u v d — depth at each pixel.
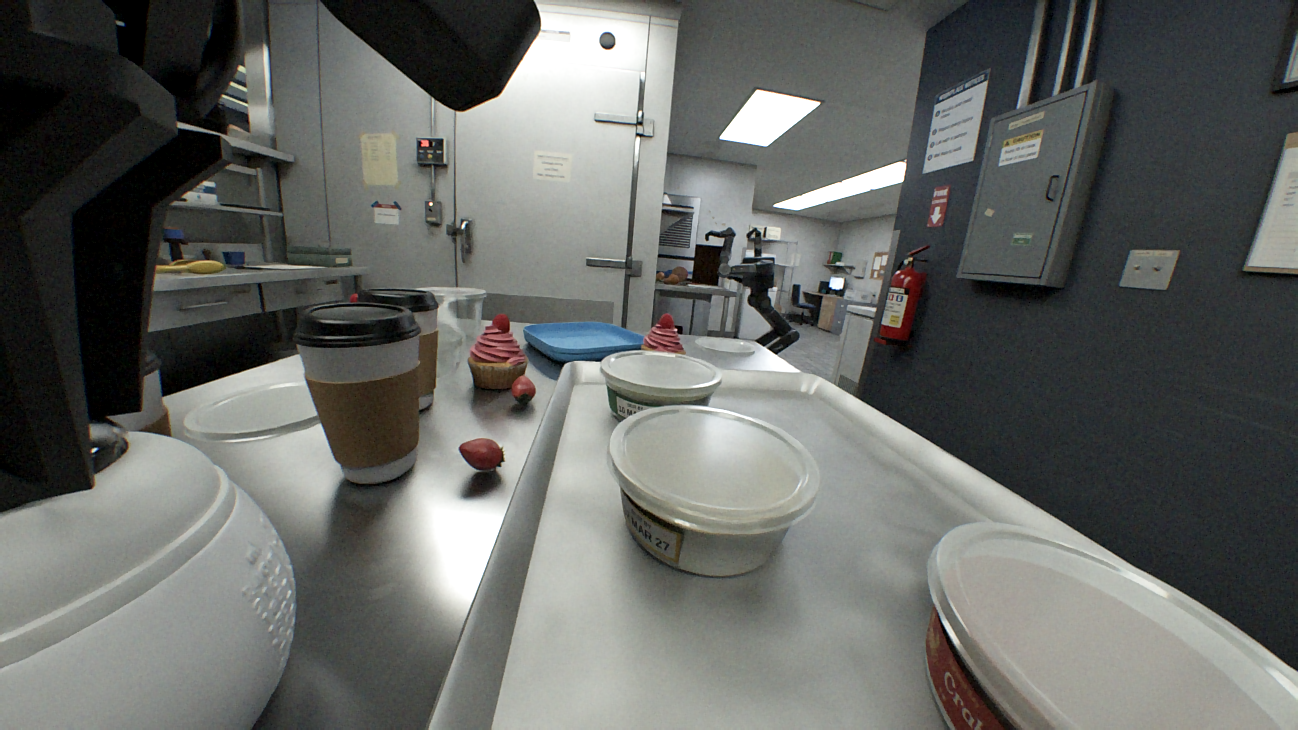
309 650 0.109
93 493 0.056
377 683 0.103
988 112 1.283
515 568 0.144
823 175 4.466
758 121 3.058
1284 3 0.496
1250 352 0.598
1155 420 0.770
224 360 1.561
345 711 0.094
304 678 0.100
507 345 0.369
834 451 0.294
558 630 0.129
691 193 4.508
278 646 0.085
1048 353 1.066
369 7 0.074
